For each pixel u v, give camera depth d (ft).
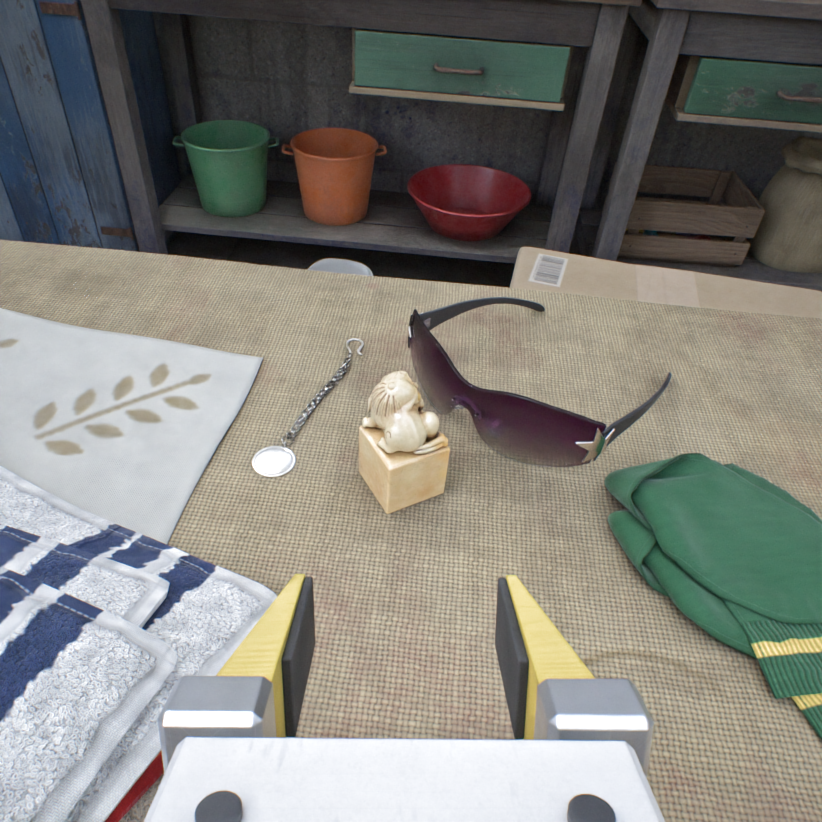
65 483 1.143
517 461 1.243
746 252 5.838
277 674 0.417
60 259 1.704
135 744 0.739
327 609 0.991
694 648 0.974
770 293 3.571
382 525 1.115
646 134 4.946
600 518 1.150
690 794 0.822
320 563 1.051
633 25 5.660
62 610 0.810
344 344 1.491
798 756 0.865
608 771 0.309
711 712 0.902
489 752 0.320
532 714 0.417
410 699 0.896
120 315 1.533
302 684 0.477
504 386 1.408
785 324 1.647
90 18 4.810
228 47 6.326
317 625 0.971
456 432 1.292
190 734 0.355
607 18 4.483
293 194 6.656
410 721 0.874
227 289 1.636
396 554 1.073
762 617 0.989
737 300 3.502
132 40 5.852
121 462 1.186
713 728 0.886
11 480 1.083
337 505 1.142
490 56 4.737
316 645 0.948
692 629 0.997
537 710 0.385
